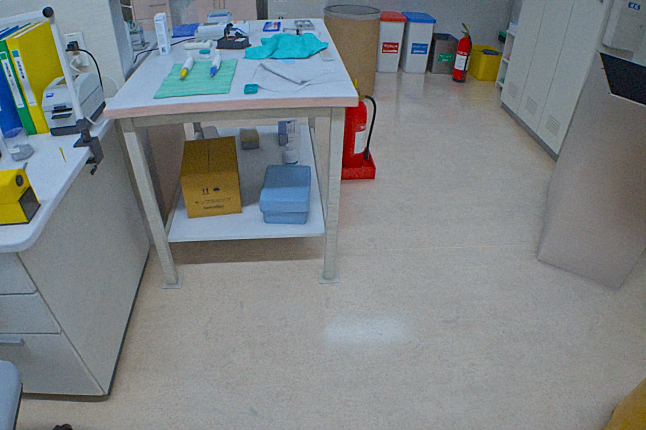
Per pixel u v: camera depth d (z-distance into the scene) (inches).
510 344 56.67
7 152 43.53
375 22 106.05
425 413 49.64
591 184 56.67
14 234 31.99
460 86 133.01
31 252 35.48
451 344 57.17
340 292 64.98
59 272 40.56
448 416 49.15
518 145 101.62
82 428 48.28
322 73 50.68
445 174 90.33
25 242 31.67
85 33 48.38
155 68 55.22
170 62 56.98
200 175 60.45
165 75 52.54
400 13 134.15
